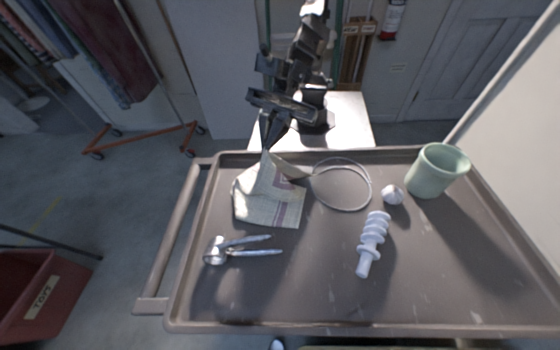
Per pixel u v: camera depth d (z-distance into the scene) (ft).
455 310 1.175
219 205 1.707
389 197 1.557
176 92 6.038
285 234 1.517
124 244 4.554
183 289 1.300
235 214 1.579
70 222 4.982
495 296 1.209
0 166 6.393
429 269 1.319
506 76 1.525
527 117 1.394
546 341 1.314
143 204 5.213
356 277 1.310
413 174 1.593
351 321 1.167
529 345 1.410
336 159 1.974
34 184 5.837
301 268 1.361
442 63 5.312
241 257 1.426
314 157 1.998
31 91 9.227
